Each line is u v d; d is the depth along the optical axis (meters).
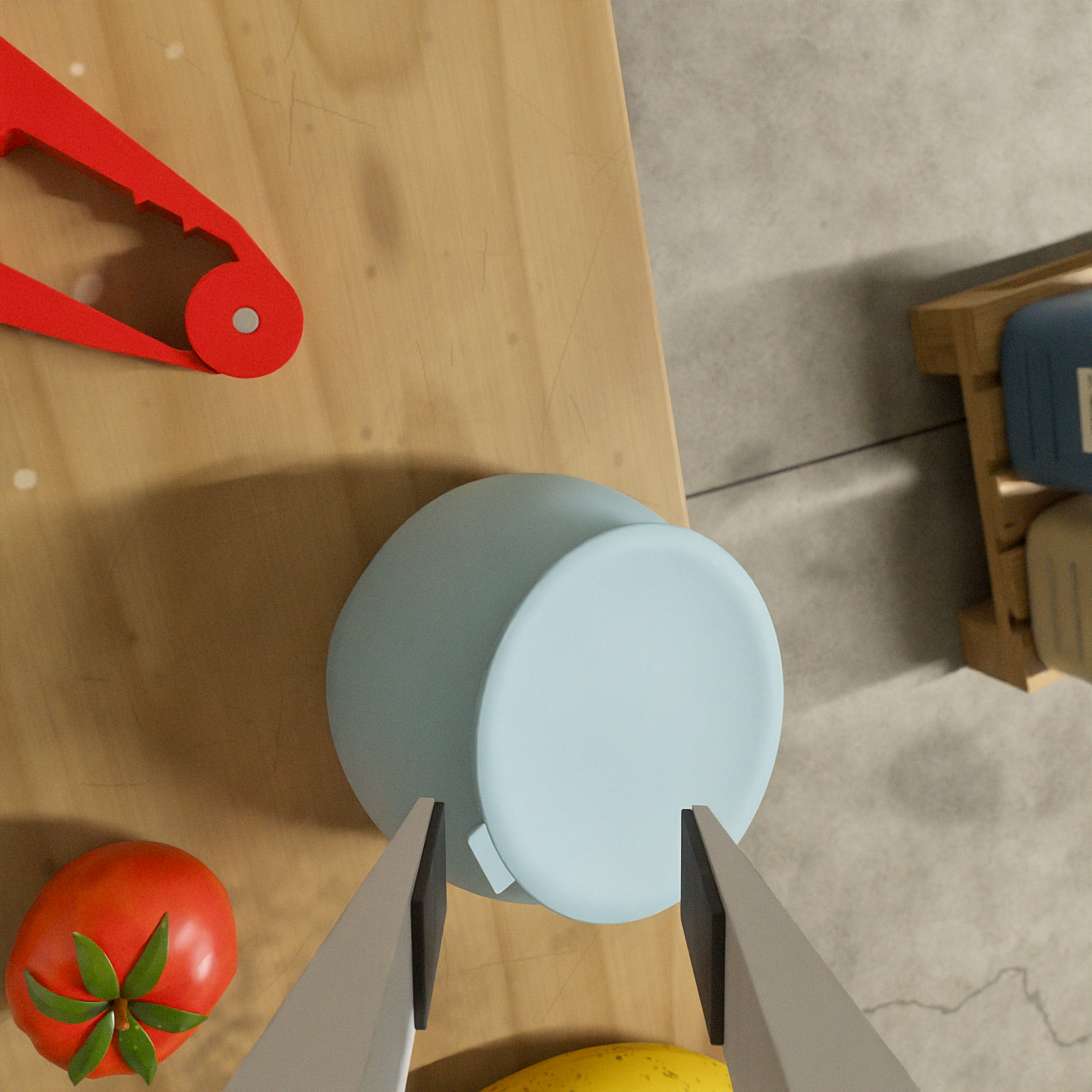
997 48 1.377
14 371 0.244
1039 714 1.565
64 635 0.256
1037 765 1.578
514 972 0.310
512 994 0.311
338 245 0.264
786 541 1.375
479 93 0.271
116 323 0.232
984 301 1.287
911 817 1.511
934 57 1.347
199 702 0.269
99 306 0.248
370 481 0.275
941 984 1.576
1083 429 1.189
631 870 0.227
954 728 1.514
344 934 0.133
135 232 0.248
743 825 0.243
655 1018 0.329
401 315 0.272
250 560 0.268
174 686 0.266
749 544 1.357
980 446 1.337
